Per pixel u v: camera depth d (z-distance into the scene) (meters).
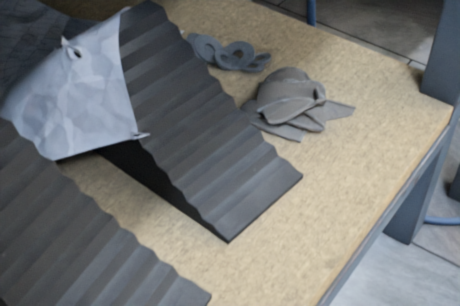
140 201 0.599
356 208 0.605
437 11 1.243
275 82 0.666
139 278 0.516
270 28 0.795
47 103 0.581
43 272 0.485
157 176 0.588
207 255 0.562
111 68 0.574
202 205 0.575
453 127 0.754
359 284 0.815
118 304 0.498
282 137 0.662
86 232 0.513
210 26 0.792
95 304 0.492
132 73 0.598
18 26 0.684
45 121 0.581
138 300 0.507
